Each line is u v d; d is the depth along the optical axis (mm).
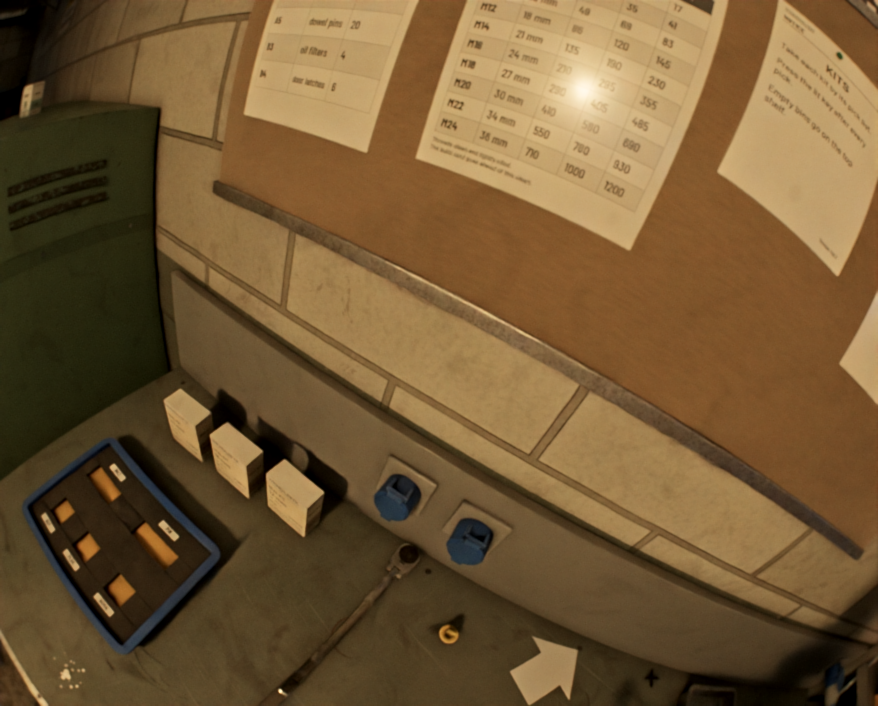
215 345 604
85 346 544
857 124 111
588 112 238
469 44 248
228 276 537
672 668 465
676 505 361
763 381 254
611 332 308
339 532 567
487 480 455
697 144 211
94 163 396
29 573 258
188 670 306
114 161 433
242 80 353
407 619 481
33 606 222
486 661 452
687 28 166
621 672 458
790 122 158
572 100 239
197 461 569
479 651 464
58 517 355
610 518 410
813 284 201
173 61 403
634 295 285
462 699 394
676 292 267
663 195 241
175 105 440
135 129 435
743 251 226
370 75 295
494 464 454
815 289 201
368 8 261
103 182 433
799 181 176
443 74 270
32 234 344
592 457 387
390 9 255
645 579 402
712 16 148
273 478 498
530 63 237
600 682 441
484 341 387
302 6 280
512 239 313
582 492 413
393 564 536
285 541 521
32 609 217
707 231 235
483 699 398
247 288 526
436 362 426
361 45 283
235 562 462
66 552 319
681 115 206
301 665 377
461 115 281
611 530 417
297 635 411
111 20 424
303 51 307
